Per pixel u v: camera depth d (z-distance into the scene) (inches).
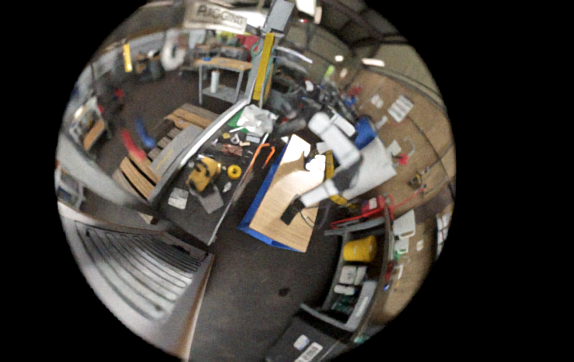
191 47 178.69
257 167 56.23
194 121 52.92
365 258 24.10
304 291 31.46
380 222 21.93
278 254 39.27
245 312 22.81
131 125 45.30
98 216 16.14
